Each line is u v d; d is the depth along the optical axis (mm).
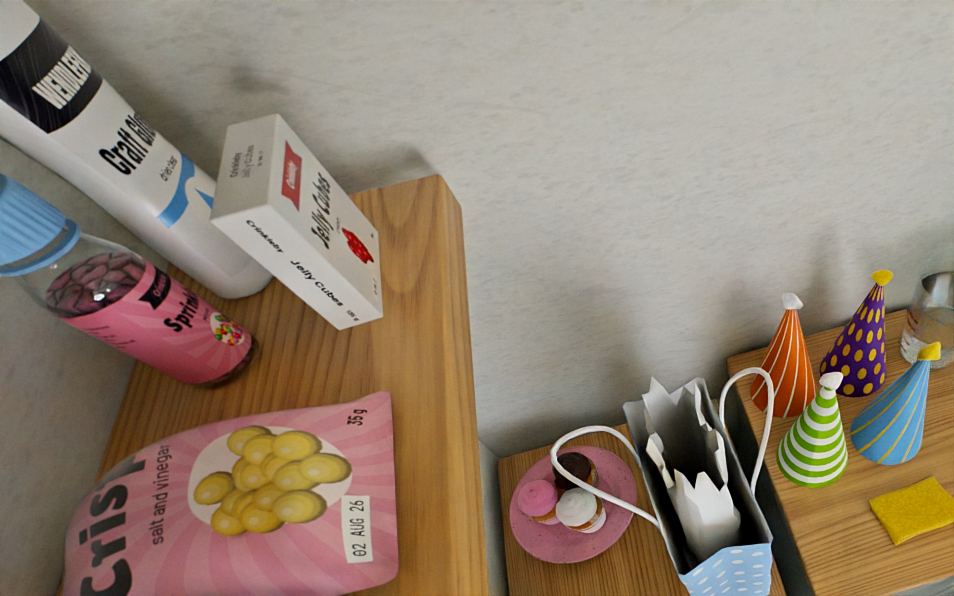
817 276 601
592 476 629
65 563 184
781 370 559
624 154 406
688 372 700
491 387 610
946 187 535
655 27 337
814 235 542
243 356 257
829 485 574
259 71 300
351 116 333
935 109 450
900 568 525
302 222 229
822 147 452
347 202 281
